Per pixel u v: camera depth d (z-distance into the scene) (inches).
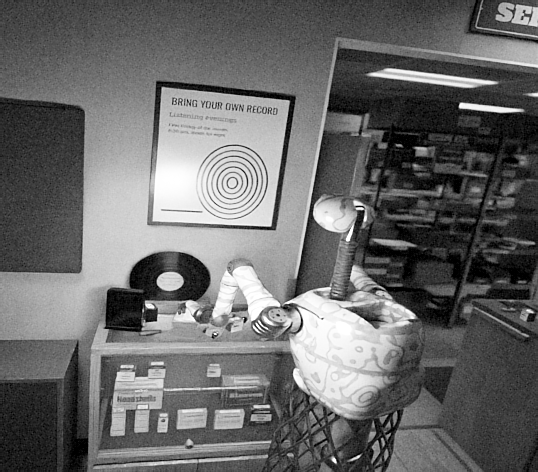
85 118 65.22
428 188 223.02
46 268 69.05
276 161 72.13
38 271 68.98
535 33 73.03
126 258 73.07
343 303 44.58
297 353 45.93
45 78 62.63
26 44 60.91
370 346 40.17
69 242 68.42
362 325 40.84
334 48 68.47
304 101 70.20
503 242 156.25
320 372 43.07
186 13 63.25
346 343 40.89
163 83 64.98
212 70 66.29
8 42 60.45
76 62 62.70
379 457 45.92
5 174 63.69
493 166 142.27
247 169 71.68
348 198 45.28
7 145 62.53
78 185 65.99
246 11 64.58
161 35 63.56
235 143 70.02
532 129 146.78
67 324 74.85
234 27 64.97
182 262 71.17
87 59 62.83
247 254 76.75
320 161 75.26
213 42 65.09
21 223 66.24
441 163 144.05
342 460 46.80
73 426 71.23
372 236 153.02
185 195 71.20
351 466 46.48
